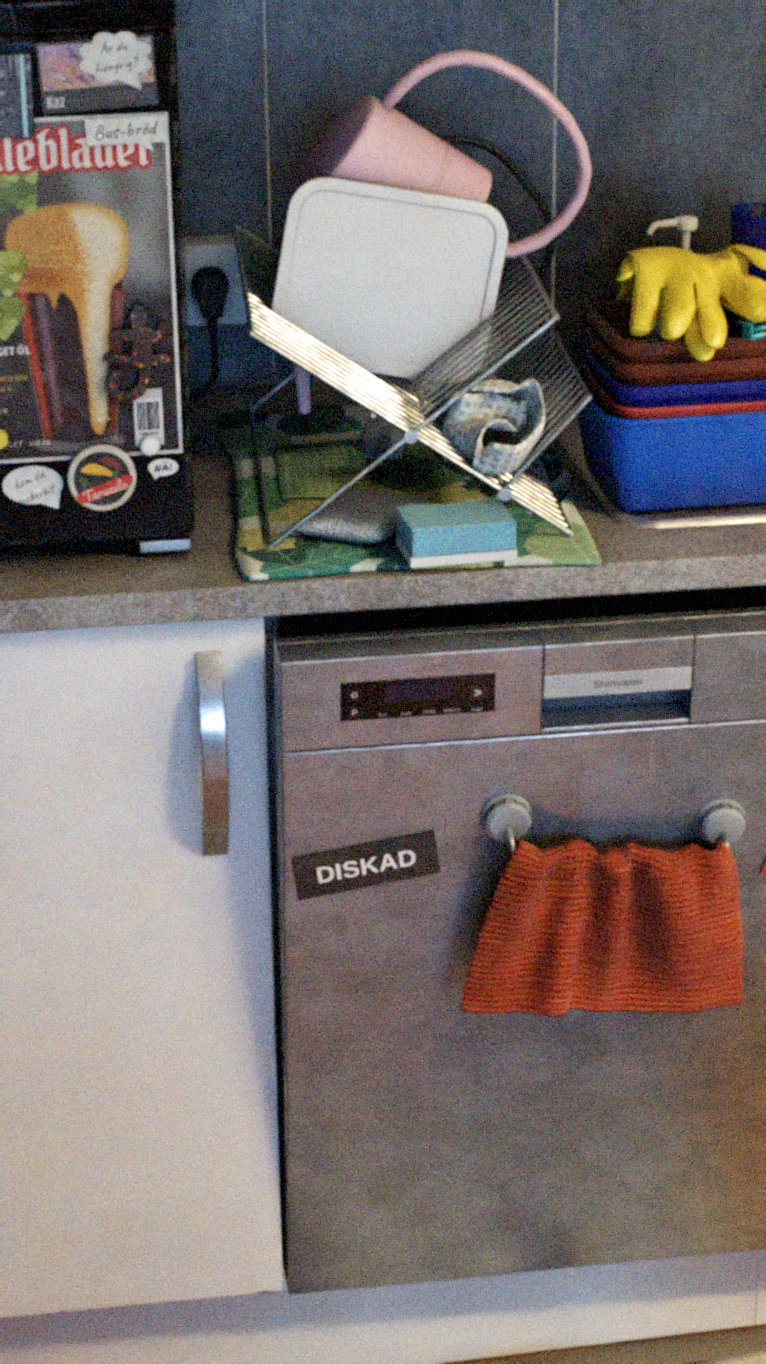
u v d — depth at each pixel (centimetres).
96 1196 261.8
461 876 249.6
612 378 251.1
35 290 233.5
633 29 287.8
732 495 254.0
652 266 248.9
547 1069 261.4
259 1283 268.2
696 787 248.9
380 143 248.5
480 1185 266.8
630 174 293.6
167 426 239.7
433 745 242.7
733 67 290.9
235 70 283.2
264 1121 261.5
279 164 287.5
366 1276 270.0
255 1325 277.8
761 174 295.7
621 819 249.3
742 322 246.1
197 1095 259.3
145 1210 263.2
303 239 248.7
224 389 294.2
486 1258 271.2
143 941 252.4
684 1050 262.8
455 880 249.7
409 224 249.0
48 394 237.0
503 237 249.9
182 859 249.9
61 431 238.4
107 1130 259.3
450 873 249.3
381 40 284.3
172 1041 256.7
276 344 240.3
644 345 246.9
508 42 286.3
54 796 245.7
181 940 252.9
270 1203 265.0
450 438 249.3
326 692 238.4
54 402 237.4
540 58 287.5
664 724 245.0
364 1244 268.1
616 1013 259.5
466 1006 250.2
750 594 298.3
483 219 249.4
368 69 285.2
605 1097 264.0
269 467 267.2
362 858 246.8
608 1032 260.4
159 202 232.2
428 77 286.5
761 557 244.6
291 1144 261.0
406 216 248.7
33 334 234.9
